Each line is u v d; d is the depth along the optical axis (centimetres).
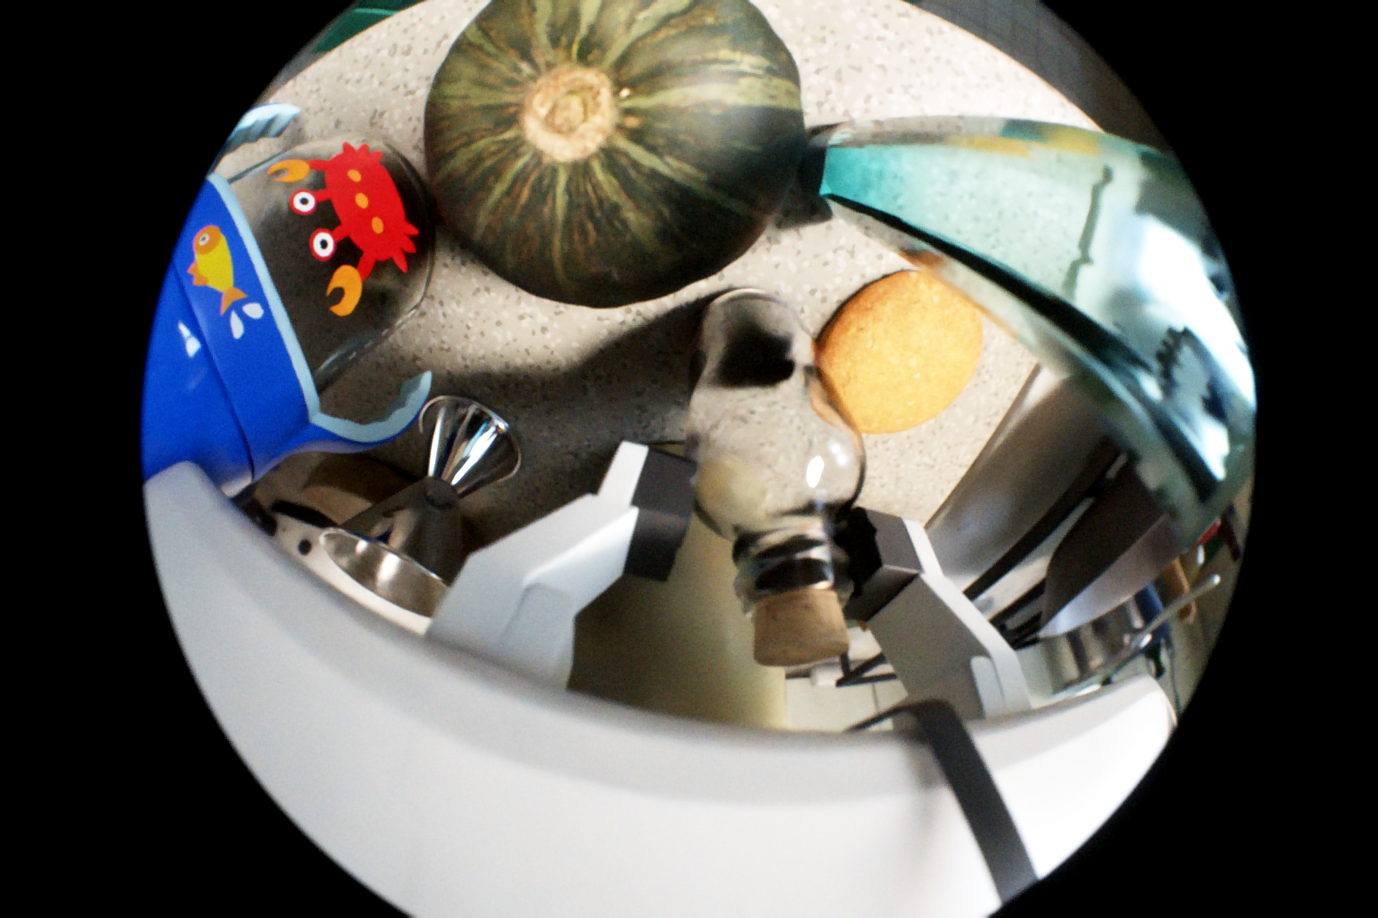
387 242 6.9
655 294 6.6
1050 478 18.8
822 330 12.3
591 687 8.7
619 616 10.2
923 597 5.6
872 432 14.6
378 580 11.6
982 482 18.8
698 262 5.9
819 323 12.1
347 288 6.1
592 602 10.9
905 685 5.7
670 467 6.3
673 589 10.8
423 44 5.1
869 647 39.8
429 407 14.3
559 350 12.9
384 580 11.8
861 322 11.3
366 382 13.5
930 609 5.4
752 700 9.0
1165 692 27.0
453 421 13.8
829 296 11.4
